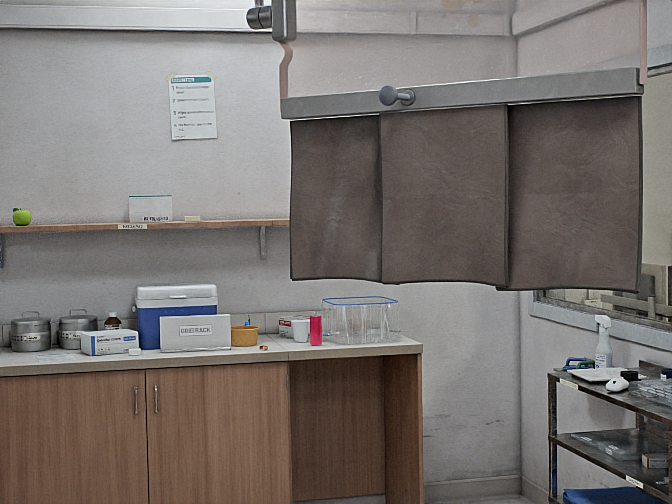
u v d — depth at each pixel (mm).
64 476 4367
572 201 1459
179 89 4974
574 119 1448
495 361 5404
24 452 4326
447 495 5377
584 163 1443
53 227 4600
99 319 4943
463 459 5390
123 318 4968
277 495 4577
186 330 4566
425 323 5308
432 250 1578
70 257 4899
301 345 4700
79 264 4910
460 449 5384
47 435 4344
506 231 1498
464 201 1534
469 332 5364
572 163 1454
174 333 4558
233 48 5024
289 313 5126
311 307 5171
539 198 1480
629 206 1409
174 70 4966
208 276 5049
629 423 4352
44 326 4693
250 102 5055
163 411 4447
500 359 5410
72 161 4880
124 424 4413
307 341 4824
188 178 5005
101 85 4894
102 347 4521
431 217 1576
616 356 4441
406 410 4880
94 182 4907
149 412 4434
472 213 1530
